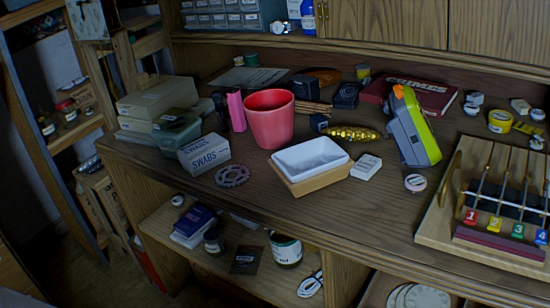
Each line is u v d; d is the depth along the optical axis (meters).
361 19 0.689
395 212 0.565
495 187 0.492
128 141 0.886
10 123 1.329
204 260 0.931
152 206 1.119
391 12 0.646
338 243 0.537
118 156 0.861
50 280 1.378
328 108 0.841
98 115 1.289
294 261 0.857
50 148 1.145
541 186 0.524
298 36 0.805
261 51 1.221
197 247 0.974
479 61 0.594
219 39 0.937
